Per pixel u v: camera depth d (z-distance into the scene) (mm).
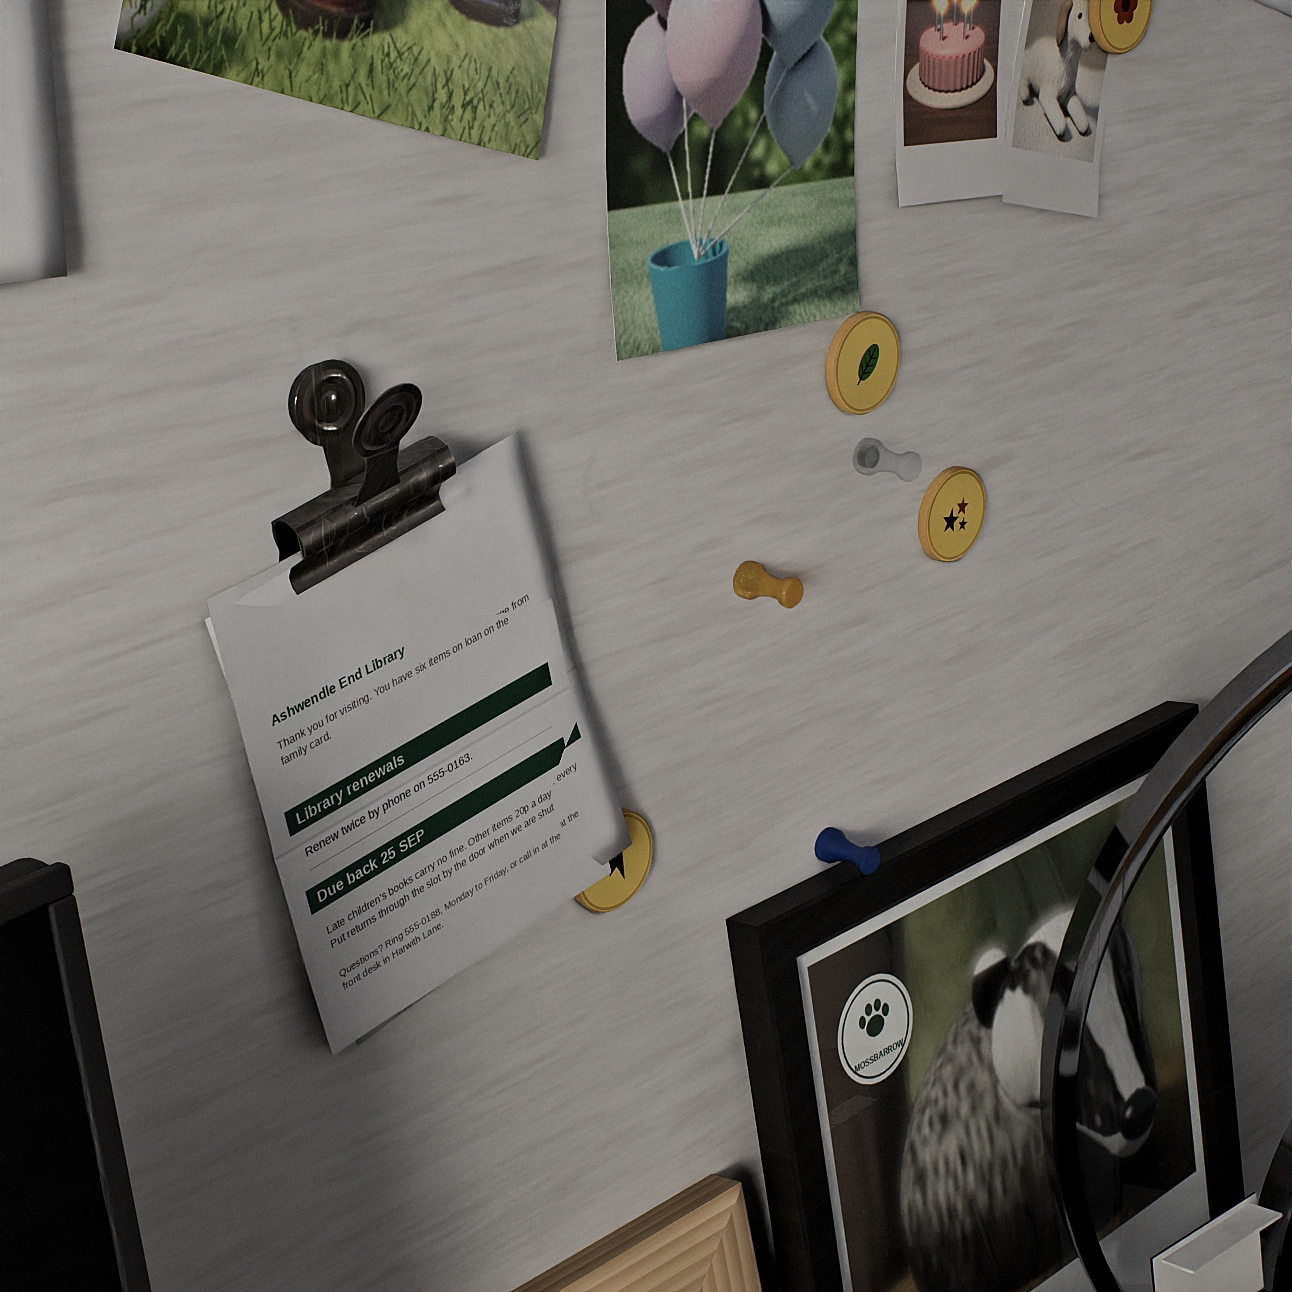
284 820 614
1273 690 778
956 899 824
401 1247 691
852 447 747
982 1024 839
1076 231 803
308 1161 656
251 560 594
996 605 822
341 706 619
